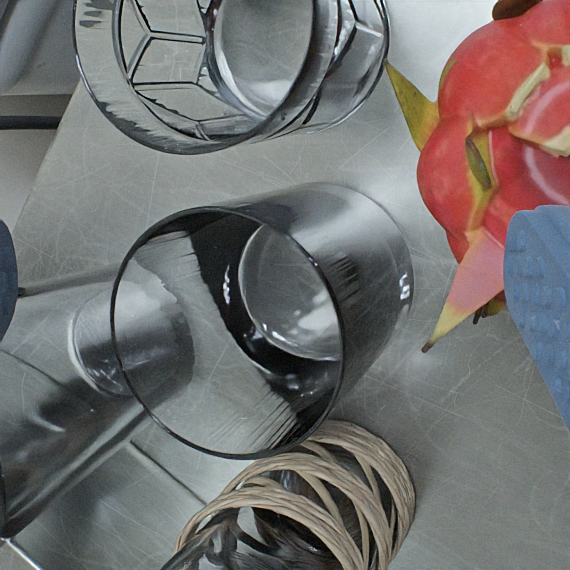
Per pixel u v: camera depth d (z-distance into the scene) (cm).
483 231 20.9
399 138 31.1
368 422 34.1
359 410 34.1
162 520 36.1
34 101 80.6
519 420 31.4
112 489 36.1
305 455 31.0
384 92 31.0
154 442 38.8
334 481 29.5
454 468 33.0
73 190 37.7
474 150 17.8
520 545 32.4
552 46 18.4
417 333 32.4
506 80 18.8
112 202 36.9
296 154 32.9
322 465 30.4
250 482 30.7
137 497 36.5
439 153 20.6
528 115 18.5
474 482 32.7
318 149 32.5
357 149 31.9
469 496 32.9
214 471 37.8
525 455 31.6
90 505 34.5
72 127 37.0
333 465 30.5
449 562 33.9
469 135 19.0
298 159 32.9
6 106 75.7
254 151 33.6
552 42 18.5
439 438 33.0
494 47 19.4
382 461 32.4
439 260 31.5
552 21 18.8
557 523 31.6
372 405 33.9
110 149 36.4
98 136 36.5
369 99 31.3
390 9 30.2
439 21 29.5
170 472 38.8
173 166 35.3
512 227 11.7
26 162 67.7
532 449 31.5
